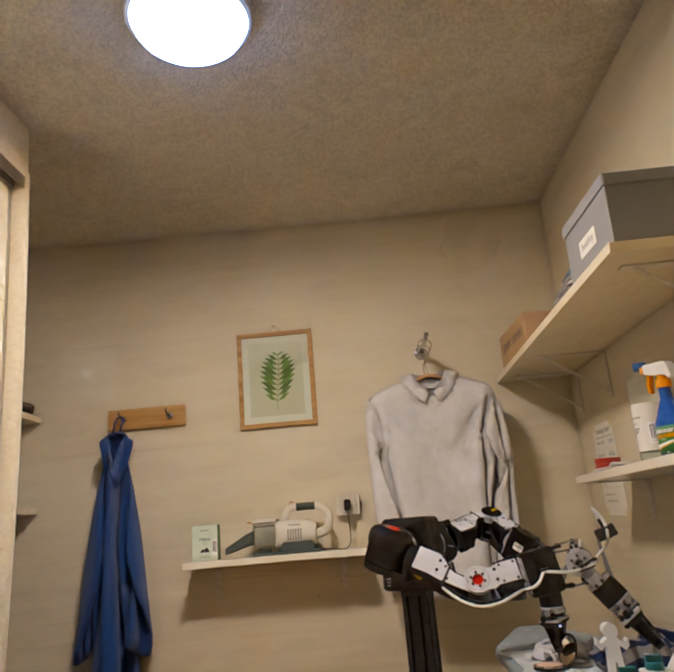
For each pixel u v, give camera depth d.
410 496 2.509
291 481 2.744
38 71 1.955
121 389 2.878
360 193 2.776
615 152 2.136
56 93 2.049
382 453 2.575
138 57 1.923
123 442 2.712
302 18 1.824
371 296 2.919
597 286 1.685
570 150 2.543
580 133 2.427
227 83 2.052
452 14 1.857
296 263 2.976
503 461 2.526
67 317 2.971
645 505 2.158
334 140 2.387
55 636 2.653
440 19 1.870
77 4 1.733
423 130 2.373
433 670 1.708
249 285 2.962
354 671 2.562
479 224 2.973
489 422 2.563
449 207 2.965
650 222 1.525
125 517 2.643
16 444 1.931
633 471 1.741
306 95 2.134
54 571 2.711
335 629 2.600
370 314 2.899
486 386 2.607
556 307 1.883
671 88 1.765
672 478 1.951
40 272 3.030
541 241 2.938
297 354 2.866
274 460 2.768
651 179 1.547
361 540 2.673
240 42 1.802
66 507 2.769
